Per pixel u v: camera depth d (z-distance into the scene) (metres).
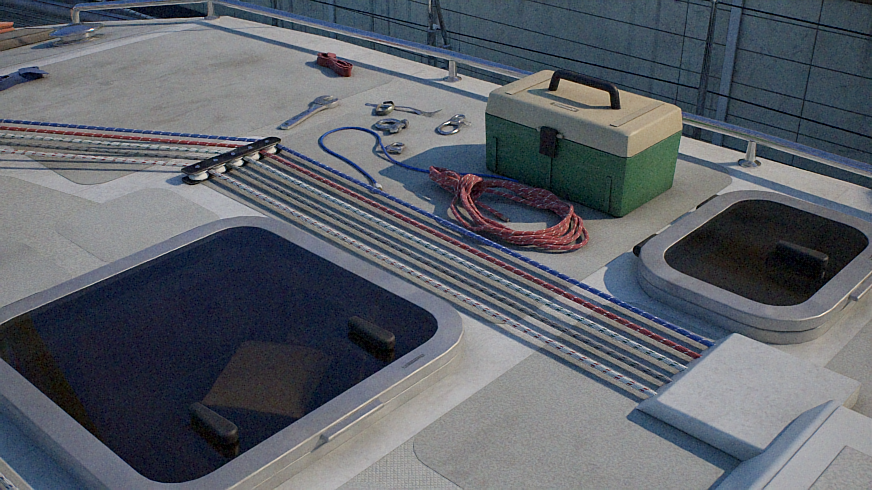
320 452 1.258
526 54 4.316
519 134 1.930
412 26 4.732
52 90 2.444
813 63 3.452
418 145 2.144
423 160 2.075
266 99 2.390
